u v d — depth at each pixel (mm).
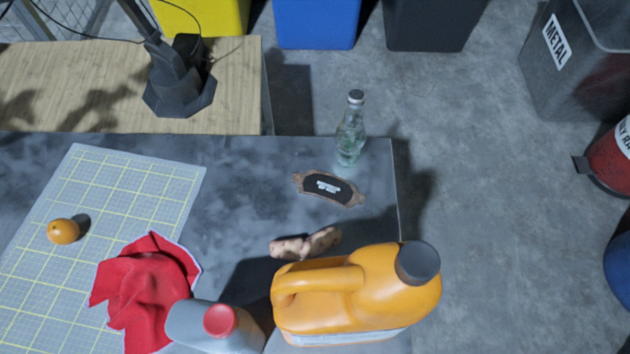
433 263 374
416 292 392
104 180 751
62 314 625
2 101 1070
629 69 1490
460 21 1851
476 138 1758
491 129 1785
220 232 704
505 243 1505
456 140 1751
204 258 679
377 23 2146
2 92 1086
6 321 619
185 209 723
